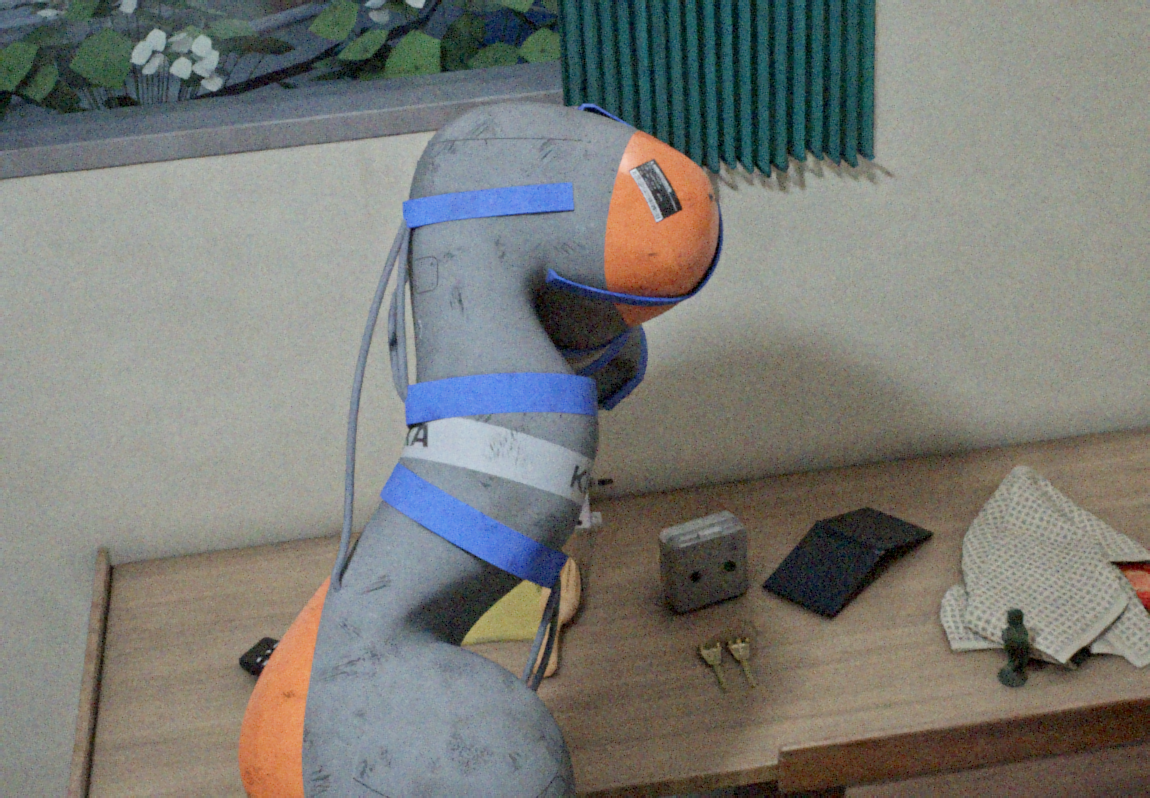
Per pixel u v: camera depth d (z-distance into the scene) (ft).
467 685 4.194
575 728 5.865
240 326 6.436
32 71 6.457
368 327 4.344
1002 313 6.872
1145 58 6.457
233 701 6.082
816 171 6.478
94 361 6.417
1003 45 6.354
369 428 6.708
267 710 4.300
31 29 13.774
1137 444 7.097
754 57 6.153
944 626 6.159
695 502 6.933
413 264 4.443
